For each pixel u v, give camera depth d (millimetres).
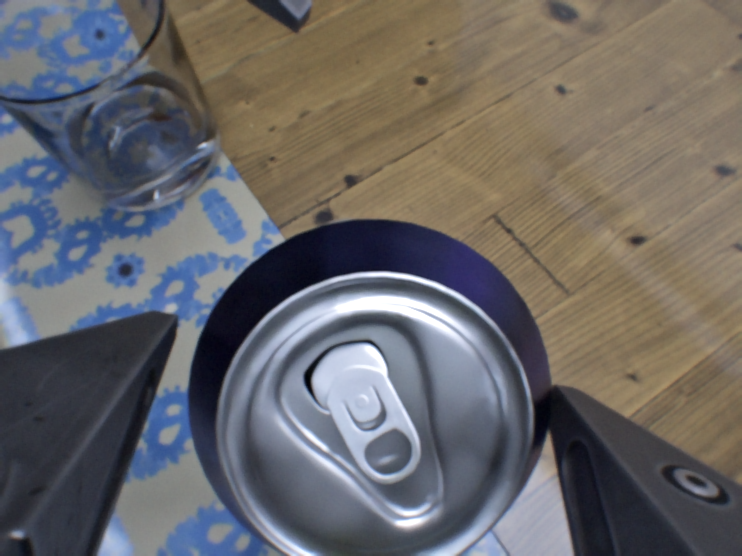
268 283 87
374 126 325
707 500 75
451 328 82
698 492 76
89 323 282
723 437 243
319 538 84
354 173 311
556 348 263
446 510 85
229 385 81
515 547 228
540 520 232
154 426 258
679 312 269
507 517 233
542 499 236
